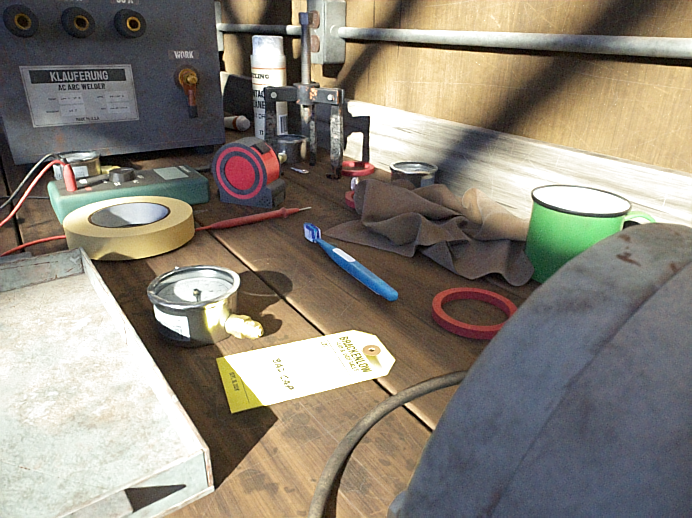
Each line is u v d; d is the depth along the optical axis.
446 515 0.116
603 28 0.528
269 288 0.463
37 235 0.560
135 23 0.754
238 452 0.285
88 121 0.781
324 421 0.309
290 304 0.445
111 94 0.785
